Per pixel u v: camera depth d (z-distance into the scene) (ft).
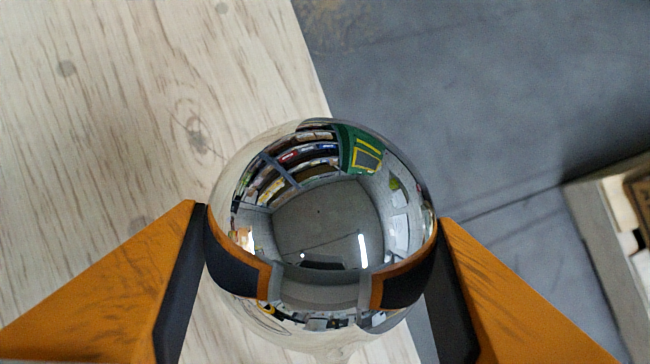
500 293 0.265
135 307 0.231
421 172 3.835
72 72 0.635
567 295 3.910
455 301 0.267
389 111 3.857
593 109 4.184
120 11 0.656
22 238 0.598
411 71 3.936
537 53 4.162
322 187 0.255
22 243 0.598
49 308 0.226
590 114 4.172
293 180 0.259
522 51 4.139
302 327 0.263
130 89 0.645
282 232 0.251
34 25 0.635
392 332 0.662
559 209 4.000
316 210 0.251
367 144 0.280
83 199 0.616
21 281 0.592
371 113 3.828
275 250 0.252
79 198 0.616
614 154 4.160
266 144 0.283
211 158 0.651
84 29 0.645
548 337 0.240
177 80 0.657
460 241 0.303
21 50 0.628
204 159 0.649
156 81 0.652
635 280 3.569
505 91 4.060
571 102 4.156
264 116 0.671
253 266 0.258
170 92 0.653
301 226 0.250
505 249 3.870
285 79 0.684
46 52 0.633
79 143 0.625
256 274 0.258
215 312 0.626
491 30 4.115
